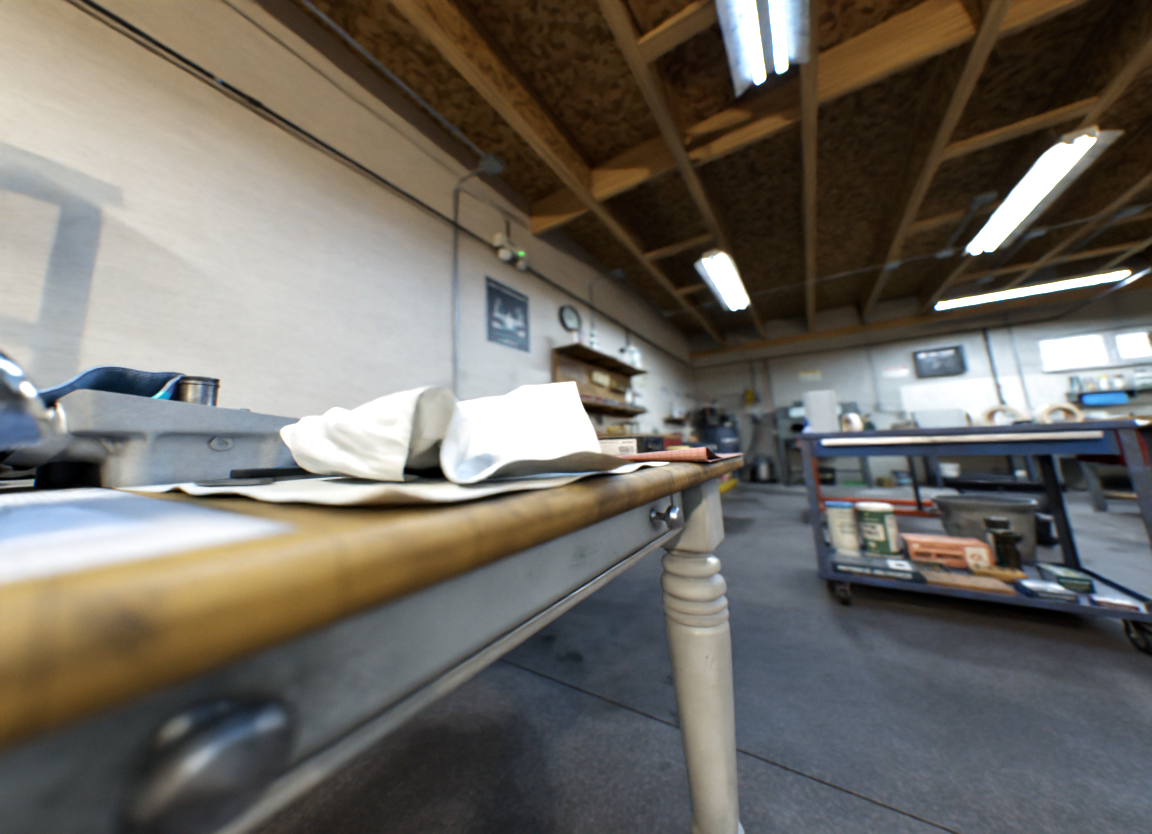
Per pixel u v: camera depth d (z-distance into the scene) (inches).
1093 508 110.22
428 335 75.46
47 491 10.16
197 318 46.52
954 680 35.53
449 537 4.57
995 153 99.07
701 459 15.22
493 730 31.02
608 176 94.72
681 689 19.54
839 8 64.64
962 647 41.03
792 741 28.91
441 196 83.41
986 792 24.30
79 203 39.84
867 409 199.53
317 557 3.41
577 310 129.37
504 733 30.65
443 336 78.64
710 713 18.71
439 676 6.91
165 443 11.46
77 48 41.17
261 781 3.72
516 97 72.77
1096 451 40.93
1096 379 158.47
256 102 53.14
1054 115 73.69
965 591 45.02
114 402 10.37
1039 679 35.29
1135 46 63.64
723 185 108.10
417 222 76.90
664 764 27.19
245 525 4.08
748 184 108.01
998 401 173.42
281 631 3.10
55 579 2.46
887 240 130.63
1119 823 22.12
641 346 177.79
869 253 150.43
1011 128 76.81
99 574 2.58
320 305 58.89
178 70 48.16
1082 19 67.55
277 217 55.46
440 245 81.27
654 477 10.72
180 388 13.76
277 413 52.22
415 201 74.95
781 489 181.12
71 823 3.49
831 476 189.88
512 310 99.03
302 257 57.62
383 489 4.44
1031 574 51.54
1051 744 27.88
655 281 169.97
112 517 4.92
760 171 102.97
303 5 61.81
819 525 53.77
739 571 67.50
